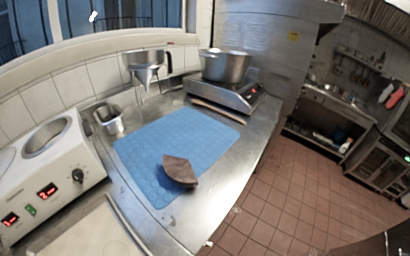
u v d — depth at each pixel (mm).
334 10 305
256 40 703
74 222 168
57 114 346
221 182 301
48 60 241
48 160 153
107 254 140
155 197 258
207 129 465
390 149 532
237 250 707
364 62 730
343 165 1263
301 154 1507
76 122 259
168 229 206
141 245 161
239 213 961
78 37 337
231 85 595
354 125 1203
